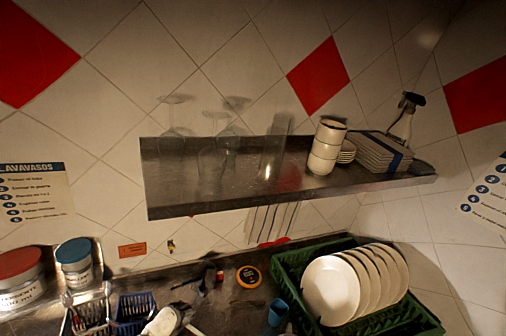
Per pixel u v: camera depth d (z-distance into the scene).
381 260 1.100
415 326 1.134
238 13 0.732
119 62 0.689
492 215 0.941
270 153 0.943
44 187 0.784
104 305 0.904
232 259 1.260
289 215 1.165
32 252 0.836
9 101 0.660
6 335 0.940
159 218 0.626
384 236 1.335
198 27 0.714
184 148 0.872
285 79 0.892
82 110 0.716
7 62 0.628
